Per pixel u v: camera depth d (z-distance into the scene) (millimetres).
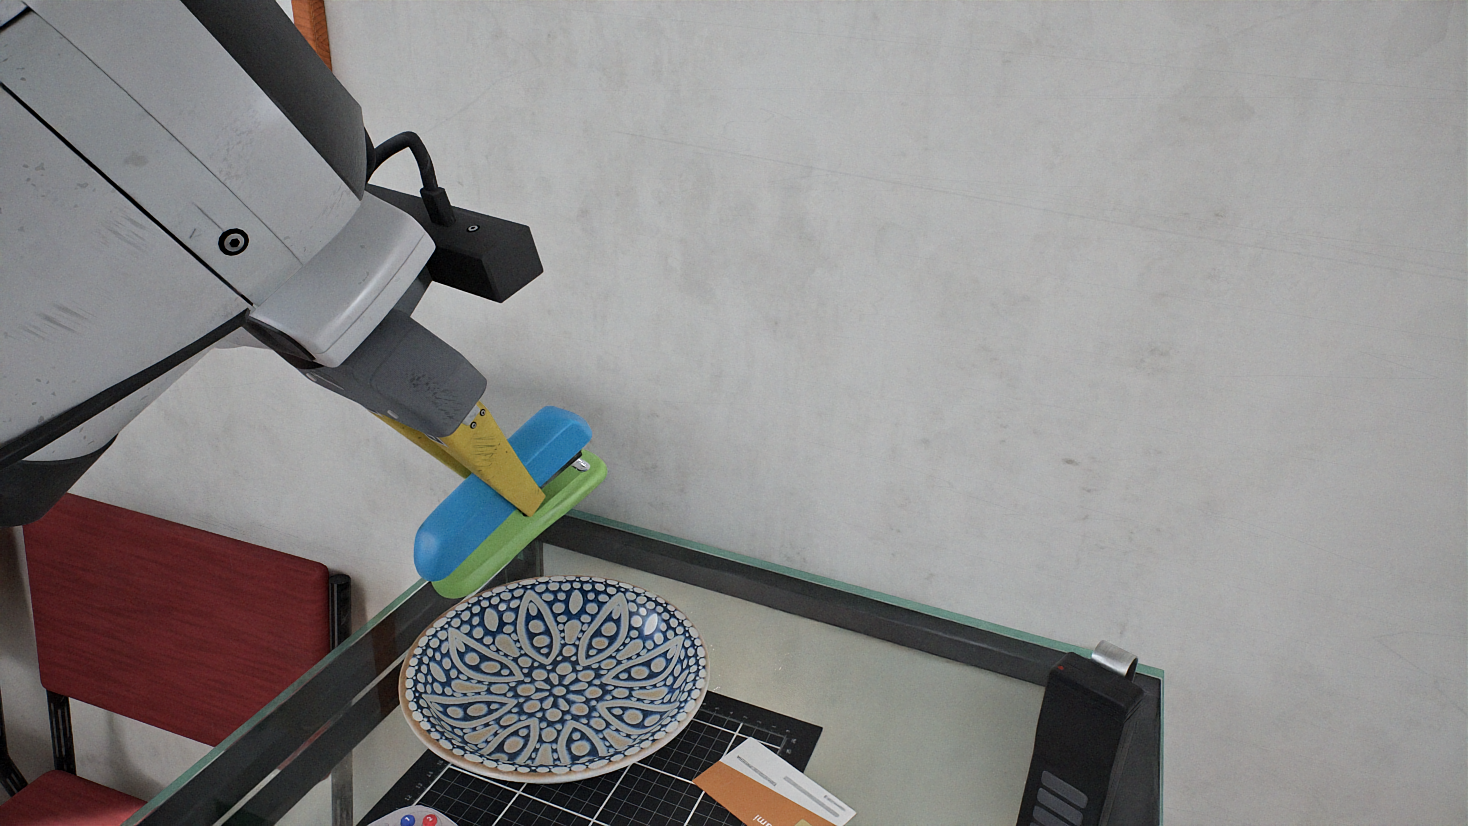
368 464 1015
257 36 277
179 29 265
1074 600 779
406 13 801
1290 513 693
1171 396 692
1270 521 700
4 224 252
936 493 788
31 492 281
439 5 787
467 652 697
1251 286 647
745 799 606
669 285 806
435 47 803
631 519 914
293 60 285
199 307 287
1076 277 685
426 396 448
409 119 838
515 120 801
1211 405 684
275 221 289
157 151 263
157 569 1082
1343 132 597
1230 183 629
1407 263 611
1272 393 667
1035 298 701
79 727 1434
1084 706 533
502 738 633
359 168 311
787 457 826
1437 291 611
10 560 1332
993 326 719
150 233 267
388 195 508
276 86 276
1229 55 603
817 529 842
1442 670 696
